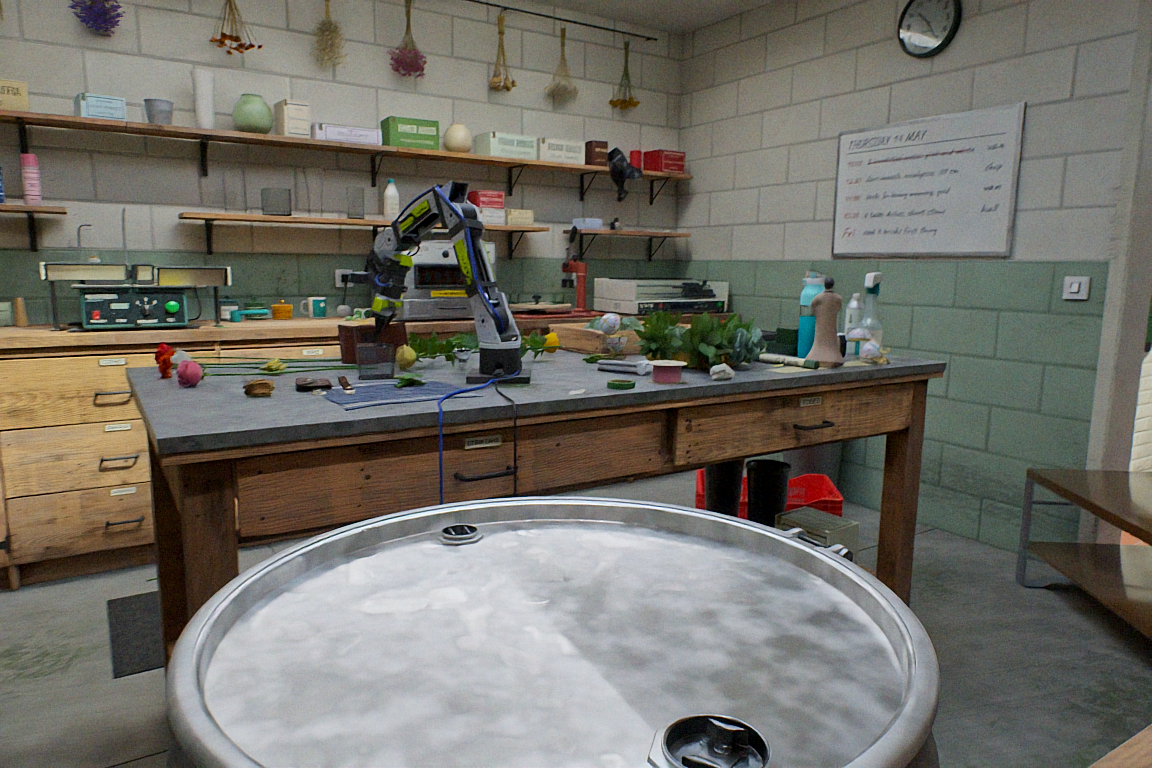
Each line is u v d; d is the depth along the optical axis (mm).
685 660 645
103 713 2013
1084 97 2883
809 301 2165
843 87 3766
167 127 3127
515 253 4298
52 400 2712
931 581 2932
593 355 2128
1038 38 3001
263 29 3468
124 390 2827
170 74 3297
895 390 2161
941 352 3440
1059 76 2948
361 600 752
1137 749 435
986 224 3209
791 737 542
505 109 4150
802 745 533
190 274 2968
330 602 746
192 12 3312
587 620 716
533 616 722
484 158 3884
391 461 1388
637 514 981
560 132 4348
